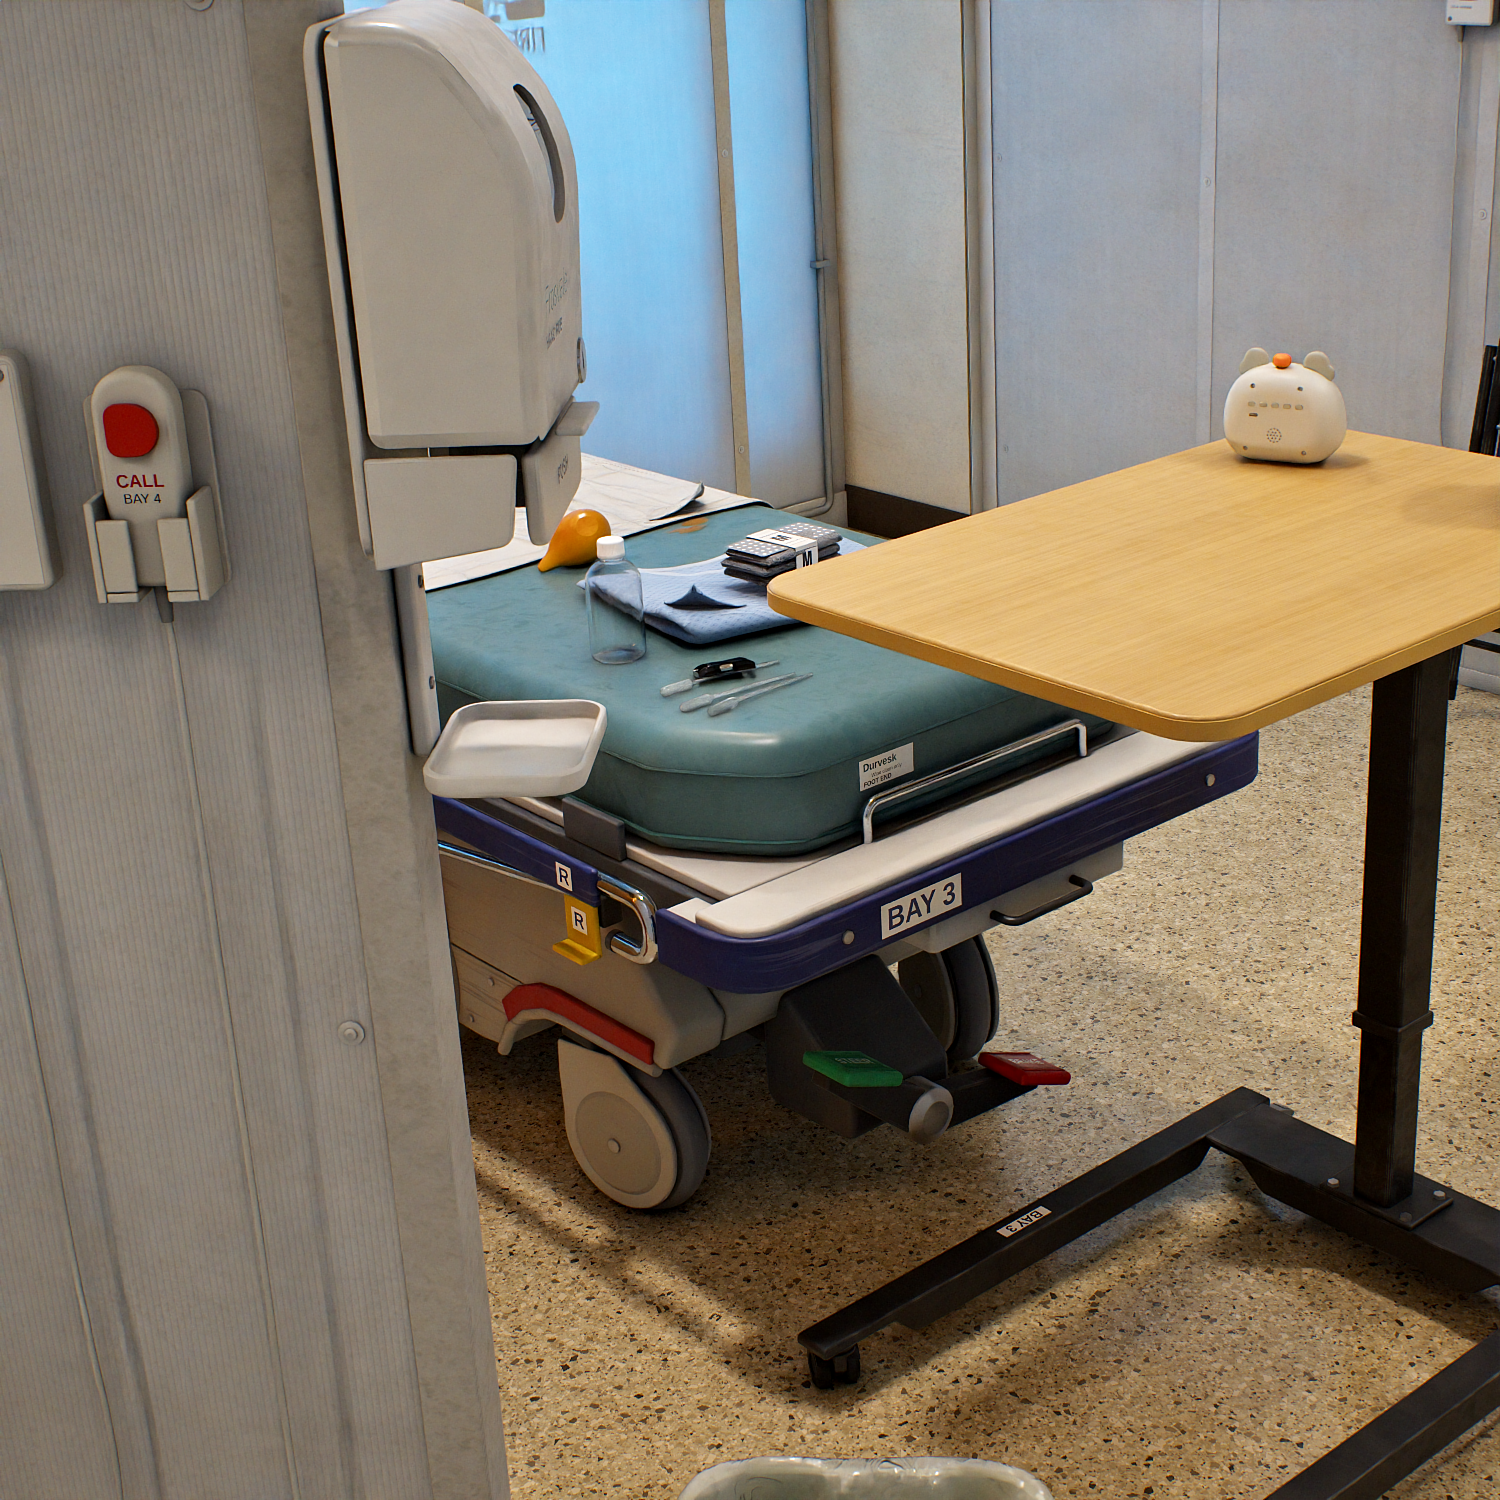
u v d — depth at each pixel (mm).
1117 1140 2819
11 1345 1489
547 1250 2665
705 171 4810
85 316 1233
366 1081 1395
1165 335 4491
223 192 1203
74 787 1337
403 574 1285
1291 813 3694
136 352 1238
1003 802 2454
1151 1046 3027
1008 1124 2867
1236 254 4306
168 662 1303
